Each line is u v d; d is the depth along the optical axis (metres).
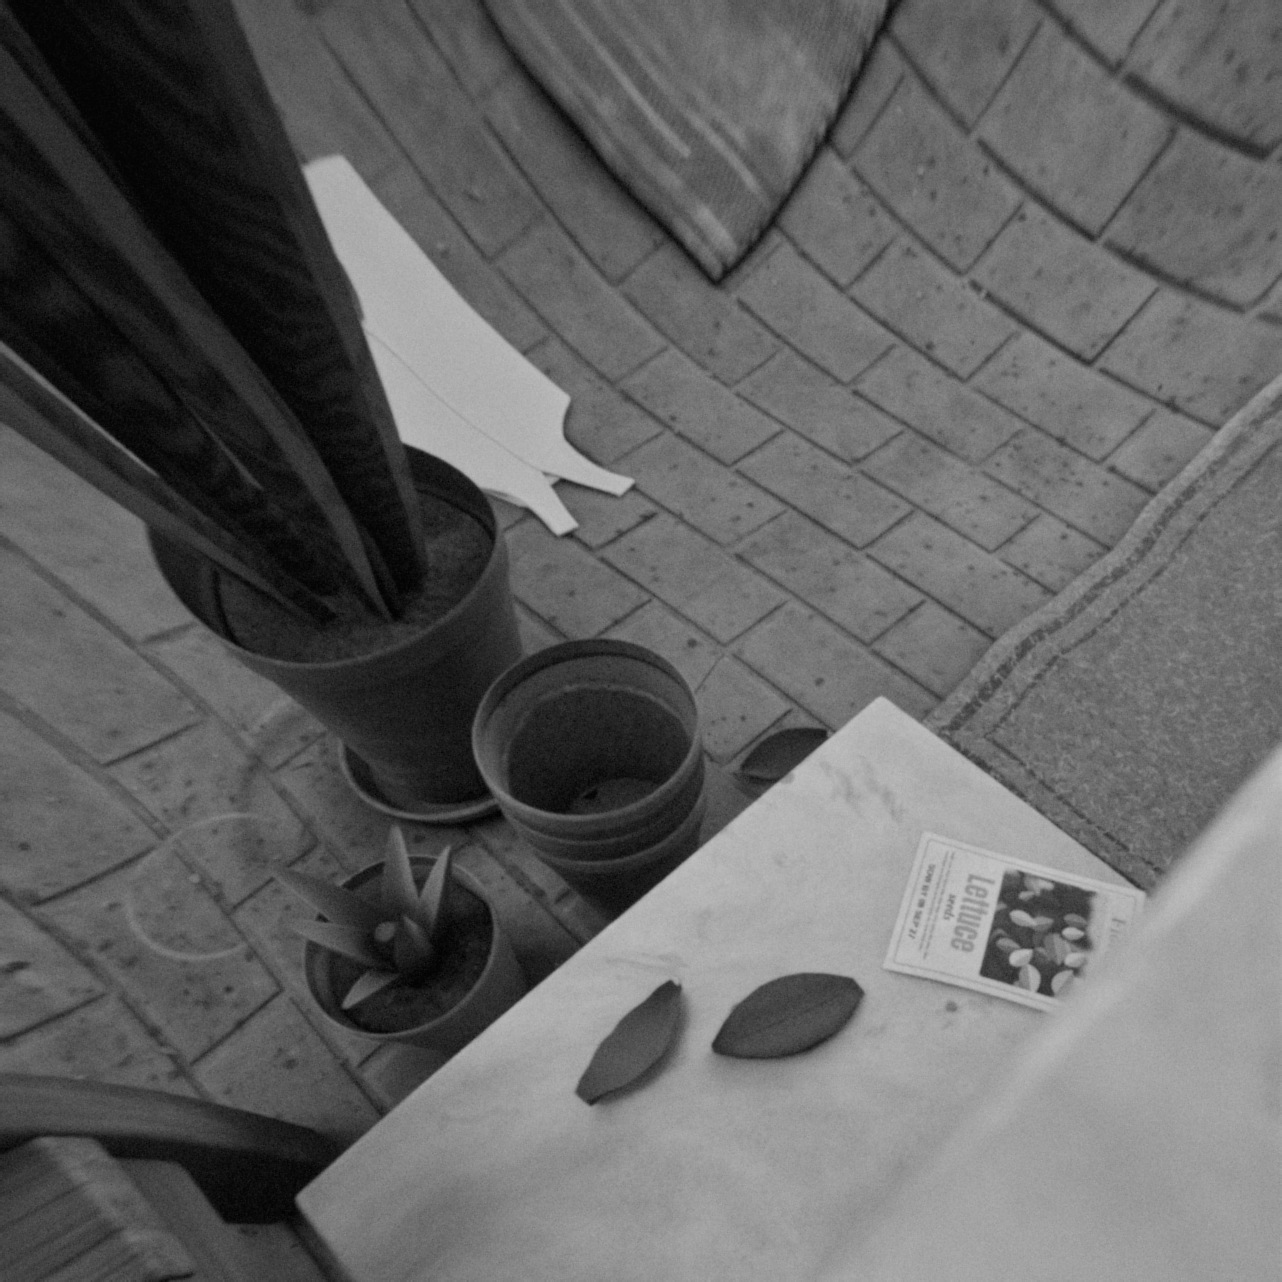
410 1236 0.308
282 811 0.675
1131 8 1.004
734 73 1.004
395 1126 0.324
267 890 0.648
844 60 1.004
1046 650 0.723
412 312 0.901
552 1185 0.315
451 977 0.501
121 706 0.715
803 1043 0.329
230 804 0.679
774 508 0.814
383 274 0.912
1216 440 0.828
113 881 0.652
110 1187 0.337
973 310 0.925
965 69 1.010
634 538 0.797
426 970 0.495
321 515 0.410
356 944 0.475
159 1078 0.587
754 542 0.794
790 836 0.375
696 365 0.906
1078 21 1.008
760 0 1.024
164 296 0.338
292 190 0.342
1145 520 0.792
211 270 0.362
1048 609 0.746
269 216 0.346
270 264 0.356
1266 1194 0.073
